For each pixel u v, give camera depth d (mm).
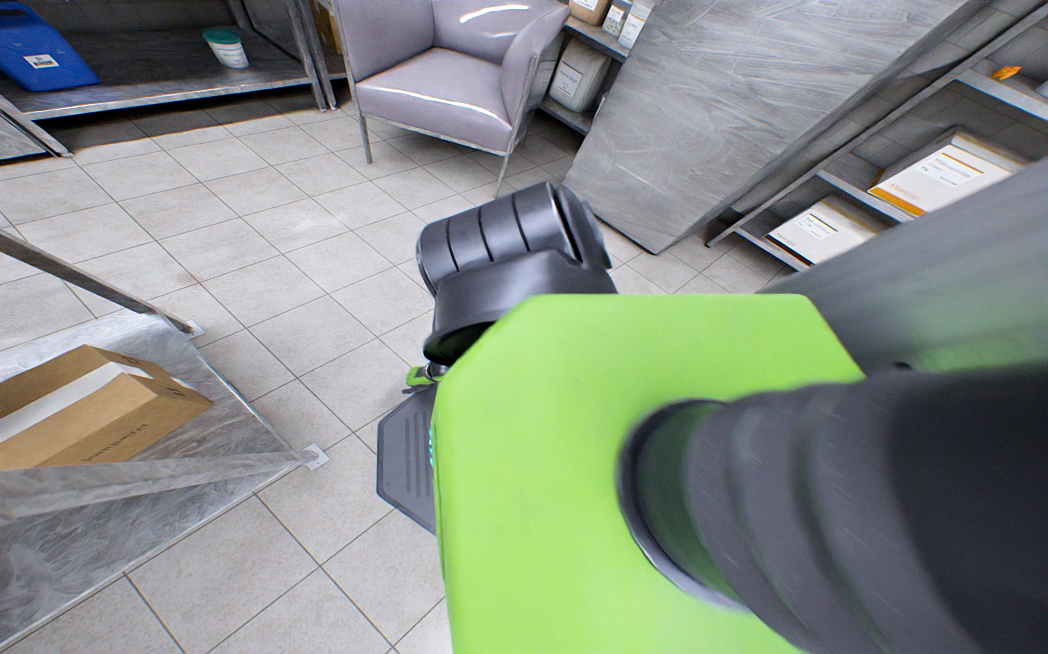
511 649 85
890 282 146
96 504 705
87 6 1428
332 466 987
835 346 137
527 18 1375
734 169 1205
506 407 110
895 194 1255
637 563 84
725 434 71
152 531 700
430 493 789
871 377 59
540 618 84
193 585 807
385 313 1273
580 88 1799
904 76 1241
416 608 864
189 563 824
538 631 83
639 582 82
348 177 1600
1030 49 1054
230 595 810
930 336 136
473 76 1363
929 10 749
